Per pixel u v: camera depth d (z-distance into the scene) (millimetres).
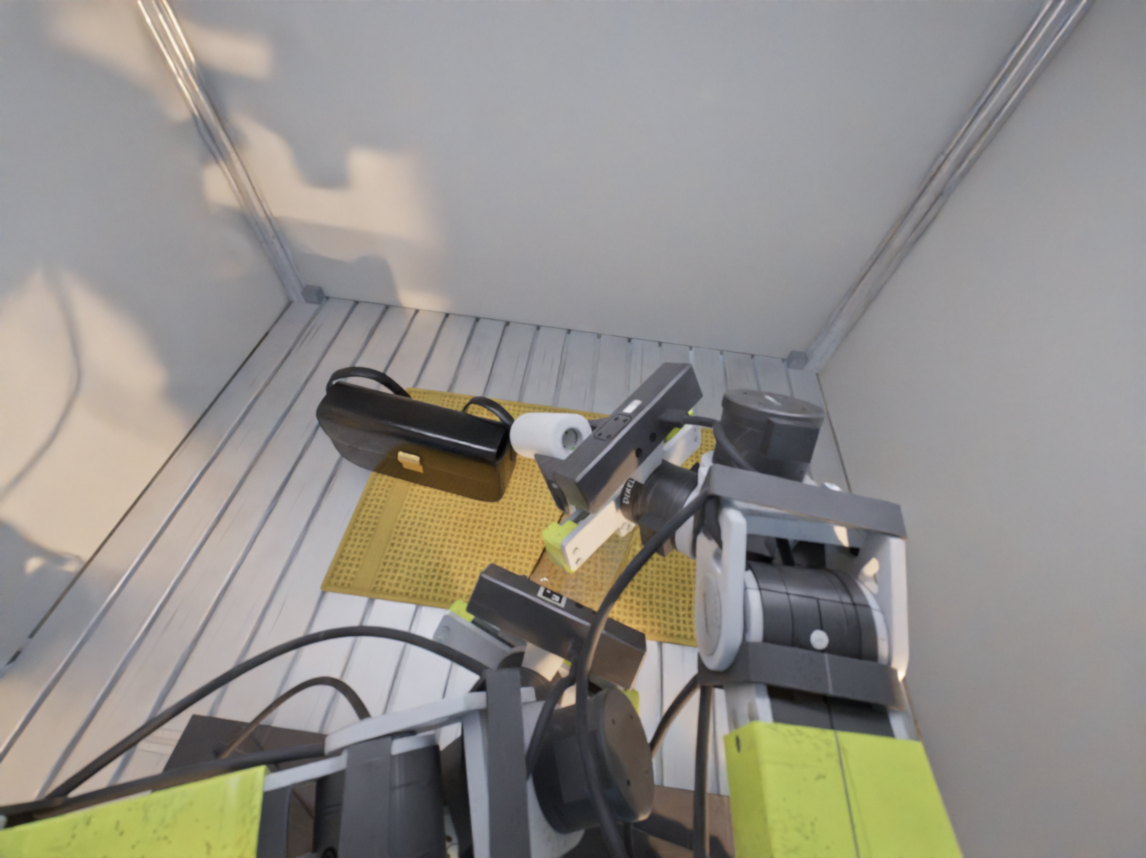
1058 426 432
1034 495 445
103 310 566
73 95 505
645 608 599
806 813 157
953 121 568
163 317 647
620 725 240
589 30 541
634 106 597
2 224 460
